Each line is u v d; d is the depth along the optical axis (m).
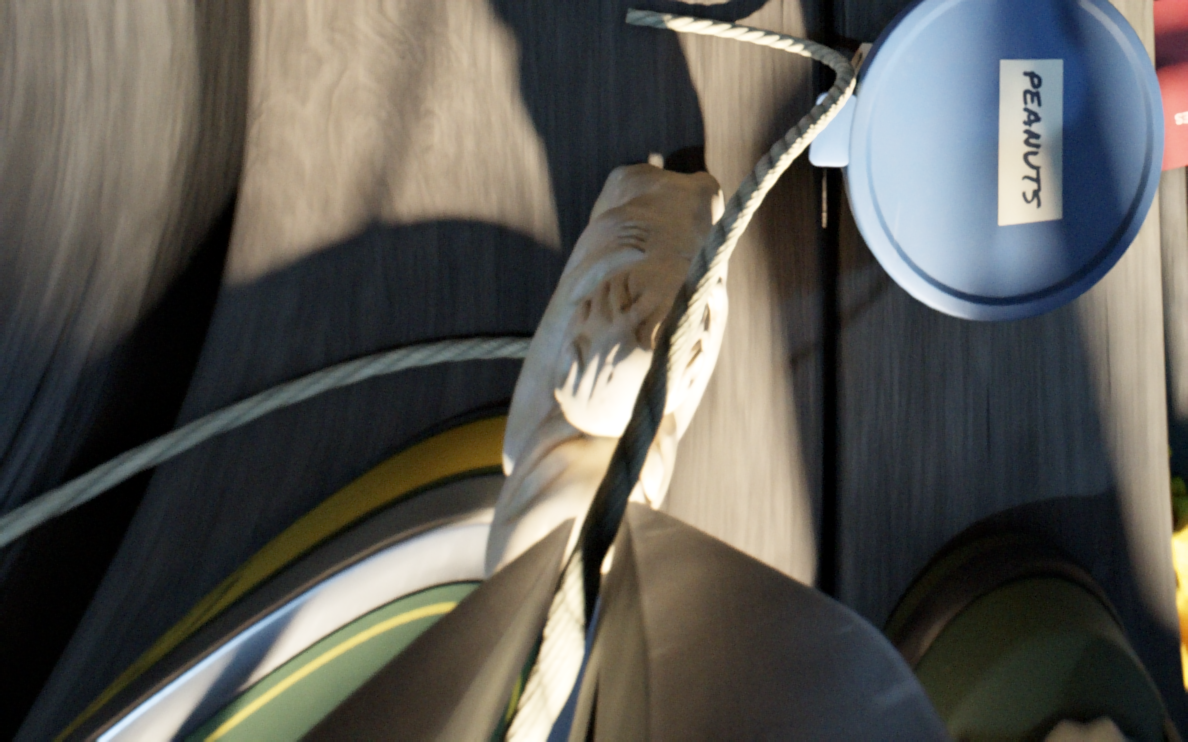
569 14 0.223
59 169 0.192
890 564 0.262
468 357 0.210
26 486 0.195
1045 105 0.212
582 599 0.099
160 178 0.197
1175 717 0.306
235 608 0.174
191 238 0.203
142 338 0.199
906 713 0.062
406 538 0.173
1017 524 0.282
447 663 0.081
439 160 0.211
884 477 0.261
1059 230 0.214
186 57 0.198
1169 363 0.688
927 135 0.198
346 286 0.205
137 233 0.196
